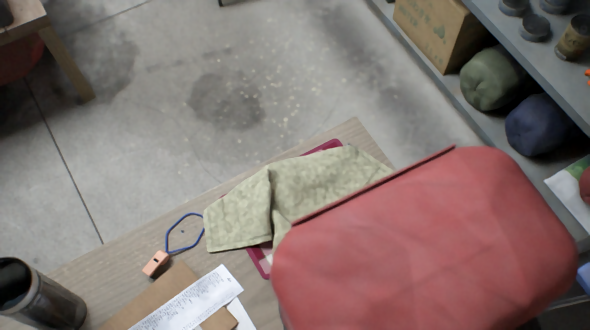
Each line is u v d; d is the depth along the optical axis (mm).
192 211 984
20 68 2033
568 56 1495
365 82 2082
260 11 2220
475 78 1810
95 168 1908
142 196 1867
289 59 2122
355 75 2095
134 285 926
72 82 1912
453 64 1948
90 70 2083
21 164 1910
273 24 2193
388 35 2180
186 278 913
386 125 2004
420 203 565
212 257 949
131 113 2005
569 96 1467
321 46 2151
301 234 552
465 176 581
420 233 548
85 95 1996
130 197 1864
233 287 926
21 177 1889
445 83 1965
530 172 1820
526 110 1732
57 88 2046
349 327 509
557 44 1512
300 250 543
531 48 1533
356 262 534
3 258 735
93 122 1986
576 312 929
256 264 941
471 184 575
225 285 927
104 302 913
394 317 515
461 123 2013
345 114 2020
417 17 1932
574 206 1735
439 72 1985
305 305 524
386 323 512
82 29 2165
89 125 1981
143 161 1923
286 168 981
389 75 2098
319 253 538
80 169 1906
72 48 2125
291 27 2188
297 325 525
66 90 2043
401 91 2068
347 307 518
